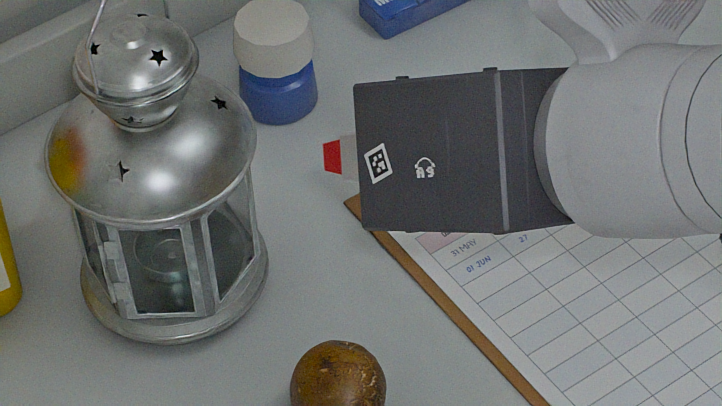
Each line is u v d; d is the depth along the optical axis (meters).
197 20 1.060
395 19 1.051
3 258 0.865
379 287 0.910
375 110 0.614
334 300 0.904
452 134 0.580
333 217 0.949
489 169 0.566
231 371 0.871
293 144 0.994
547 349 0.870
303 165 0.981
